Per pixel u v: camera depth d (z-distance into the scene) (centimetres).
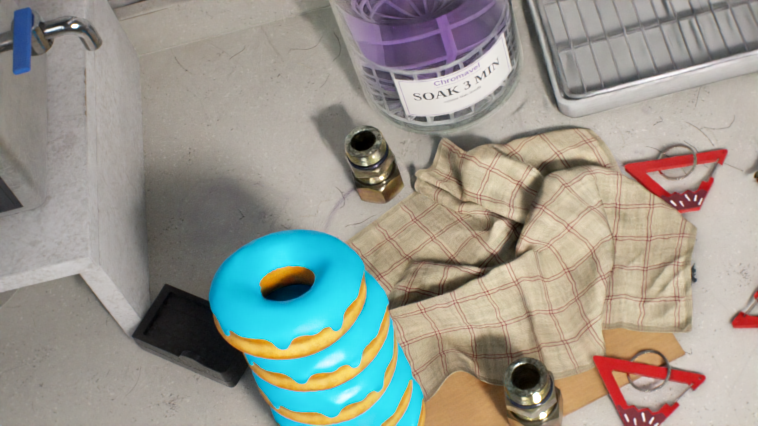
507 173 105.0
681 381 95.3
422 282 103.0
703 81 107.8
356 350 86.3
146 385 105.6
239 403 103.0
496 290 100.2
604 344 97.6
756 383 94.6
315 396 88.7
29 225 100.3
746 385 94.7
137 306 105.8
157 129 119.0
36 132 100.4
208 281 109.4
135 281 106.8
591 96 108.0
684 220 101.1
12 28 94.5
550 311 99.6
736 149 104.9
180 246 111.9
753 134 105.3
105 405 105.5
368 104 115.3
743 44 109.5
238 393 103.4
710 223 102.1
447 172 108.5
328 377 86.4
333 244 87.6
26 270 98.2
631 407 94.9
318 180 112.3
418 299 102.9
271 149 115.0
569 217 100.1
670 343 97.2
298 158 113.9
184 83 121.1
